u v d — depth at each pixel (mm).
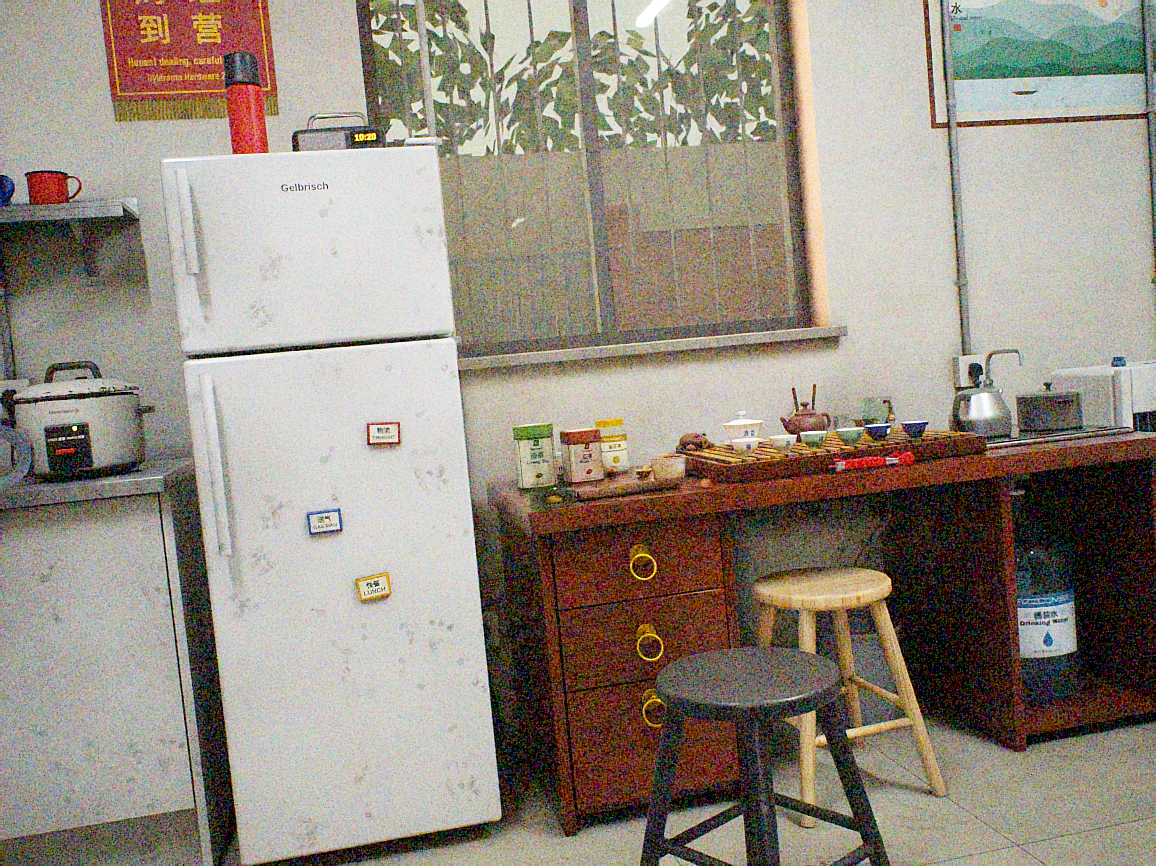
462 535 2090
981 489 2370
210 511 1984
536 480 2371
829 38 2831
